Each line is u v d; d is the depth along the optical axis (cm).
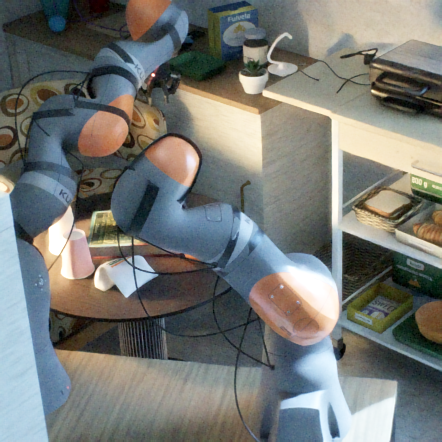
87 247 312.6
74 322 345.4
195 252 243.7
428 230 325.7
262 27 394.0
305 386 260.9
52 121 282.5
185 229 240.4
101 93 287.8
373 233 336.0
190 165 238.1
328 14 372.1
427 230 325.9
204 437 272.9
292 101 333.2
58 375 285.4
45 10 420.6
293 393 261.6
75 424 279.0
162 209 236.9
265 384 266.5
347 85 339.2
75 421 280.0
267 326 266.1
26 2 432.1
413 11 349.3
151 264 317.7
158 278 311.5
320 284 250.0
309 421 259.2
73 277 313.1
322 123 379.5
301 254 258.3
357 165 390.6
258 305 247.9
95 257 321.6
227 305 395.9
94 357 301.9
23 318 169.1
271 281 245.5
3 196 158.9
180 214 240.6
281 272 245.9
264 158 361.6
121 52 293.5
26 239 278.0
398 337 345.5
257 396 272.2
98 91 289.8
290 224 383.8
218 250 243.2
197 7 411.2
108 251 321.0
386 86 316.8
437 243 324.8
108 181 386.0
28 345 171.6
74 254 310.3
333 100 330.6
